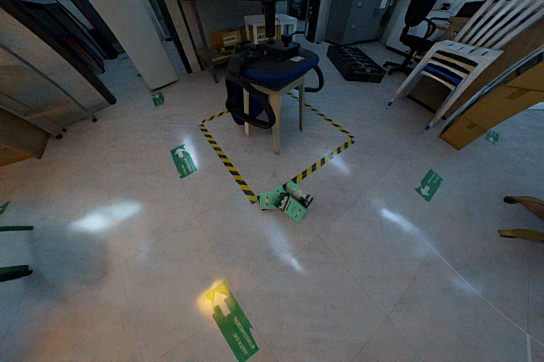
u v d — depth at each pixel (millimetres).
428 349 506
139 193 898
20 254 681
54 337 518
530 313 565
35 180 947
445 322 550
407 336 535
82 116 1361
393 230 786
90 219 798
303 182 946
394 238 763
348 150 1090
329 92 1522
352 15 2007
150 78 1459
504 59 880
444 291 615
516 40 831
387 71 1938
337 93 1517
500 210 833
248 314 601
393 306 601
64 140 1191
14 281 619
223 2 1419
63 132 1258
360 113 1339
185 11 1301
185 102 1426
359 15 2072
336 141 1137
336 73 1789
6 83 988
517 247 709
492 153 1131
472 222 794
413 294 620
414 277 659
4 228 679
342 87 1593
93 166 1016
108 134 1209
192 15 1360
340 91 1542
